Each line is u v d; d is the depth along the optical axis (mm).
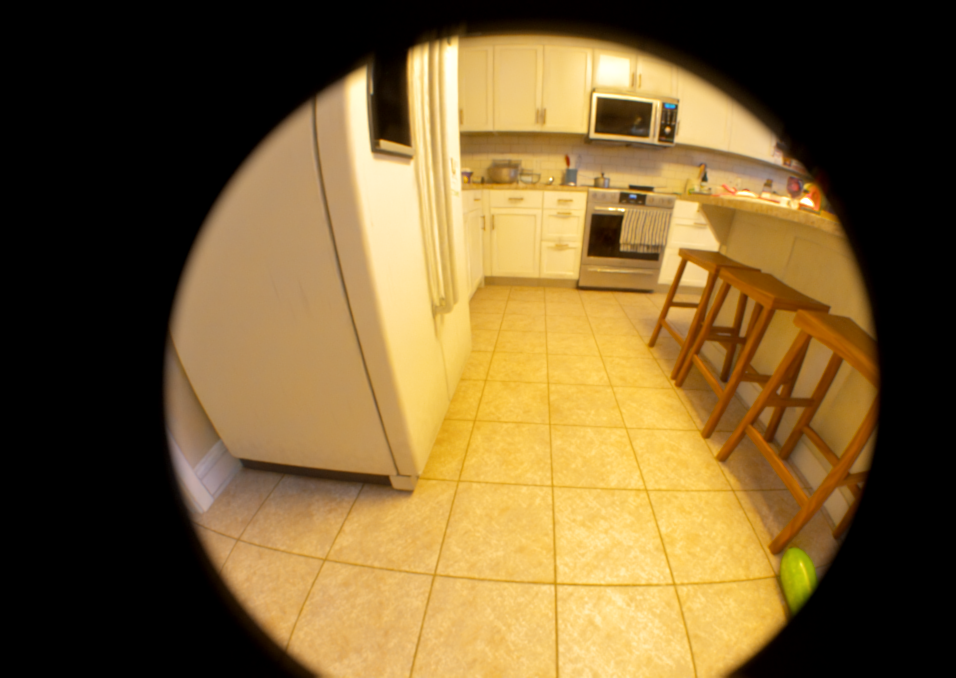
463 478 1090
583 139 2768
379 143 556
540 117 2447
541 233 2732
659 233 2571
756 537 890
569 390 1565
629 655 646
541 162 2907
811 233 1050
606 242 3221
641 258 2768
